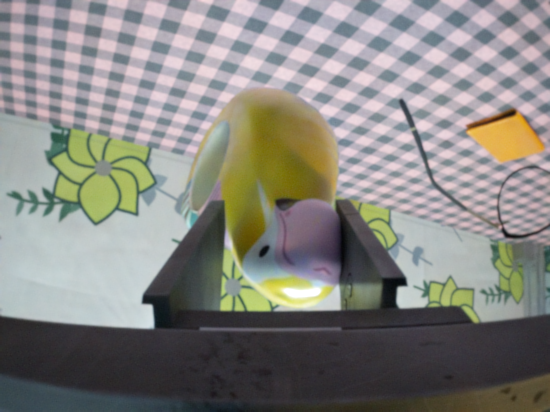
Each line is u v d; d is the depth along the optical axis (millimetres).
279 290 130
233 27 406
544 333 59
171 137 614
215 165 204
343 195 745
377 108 508
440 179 656
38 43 429
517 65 396
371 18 377
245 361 58
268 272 131
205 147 200
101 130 607
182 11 389
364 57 429
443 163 609
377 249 97
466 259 829
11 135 567
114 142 626
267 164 149
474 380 50
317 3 368
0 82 495
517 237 294
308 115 162
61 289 545
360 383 52
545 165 571
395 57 422
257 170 150
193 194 197
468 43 384
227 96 514
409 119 230
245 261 142
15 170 558
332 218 132
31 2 364
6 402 51
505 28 352
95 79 494
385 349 60
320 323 76
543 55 369
